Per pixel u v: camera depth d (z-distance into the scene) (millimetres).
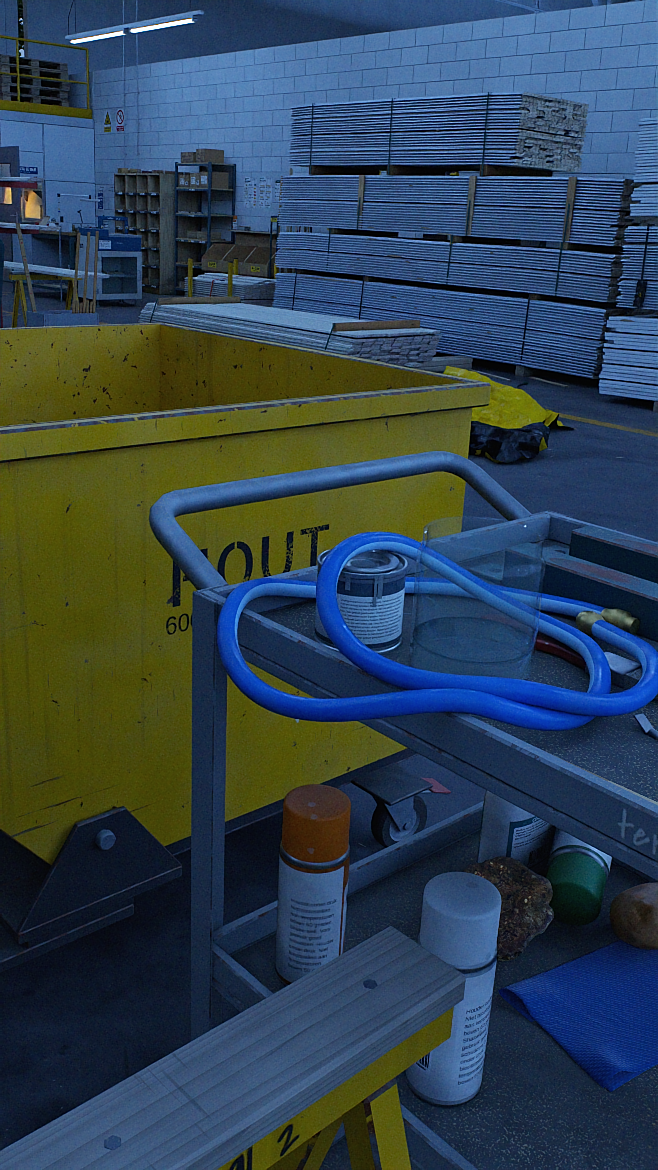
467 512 4688
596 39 10532
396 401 1691
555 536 1224
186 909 1924
